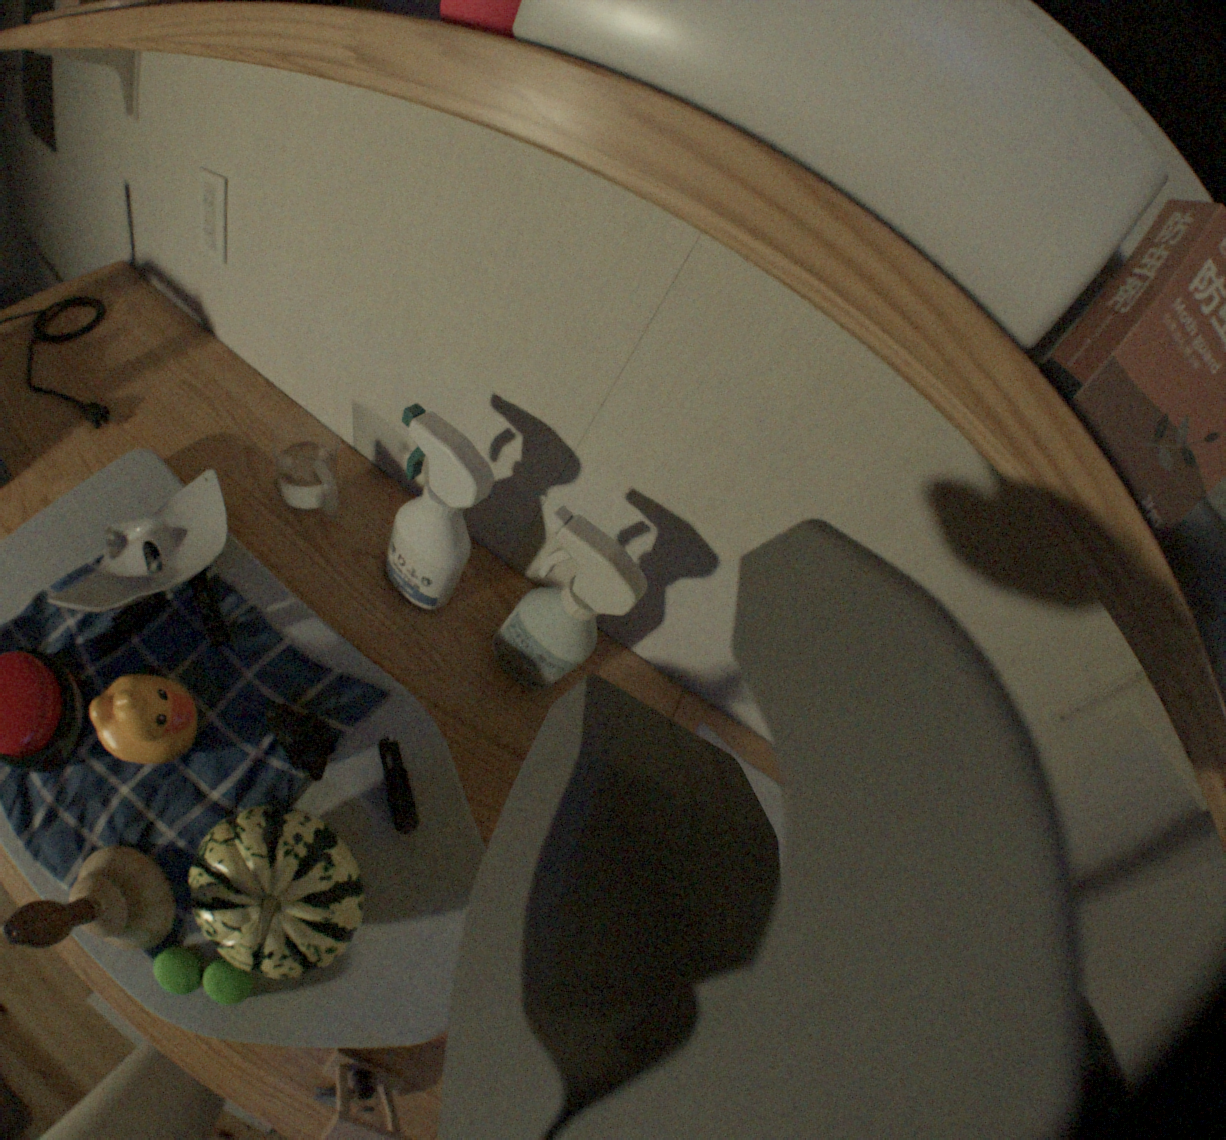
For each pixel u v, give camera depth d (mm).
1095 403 121
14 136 746
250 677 346
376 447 560
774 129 97
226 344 619
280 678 356
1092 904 308
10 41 179
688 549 412
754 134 101
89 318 553
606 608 349
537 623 396
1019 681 284
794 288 91
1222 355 62
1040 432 72
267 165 395
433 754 362
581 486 435
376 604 466
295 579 450
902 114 76
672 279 293
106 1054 323
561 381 384
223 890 186
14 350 462
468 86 97
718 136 80
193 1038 158
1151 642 65
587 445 406
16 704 209
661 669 526
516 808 75
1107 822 256
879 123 81
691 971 54
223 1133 301
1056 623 243
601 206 287
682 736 104
